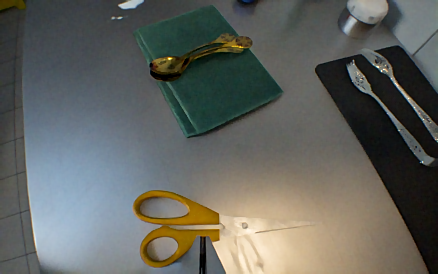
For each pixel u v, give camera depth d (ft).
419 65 1.239
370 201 0.902
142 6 1.232
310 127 1.012
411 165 0.965
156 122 0.968
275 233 0.832
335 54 1.195
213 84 1.018
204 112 0.960
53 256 0.743
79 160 0.882
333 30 1.268
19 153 3.799
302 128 1.007
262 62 1.133
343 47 1.221
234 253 0.797
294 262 0.798
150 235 0.762
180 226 0.819
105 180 0.861
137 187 0.860
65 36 1.119
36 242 0.754
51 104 0.965
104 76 1.038
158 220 0.782
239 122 0.996
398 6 1.231
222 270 0.459
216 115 0.959
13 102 4.169
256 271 0.779
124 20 1.183
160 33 1.112
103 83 1.024
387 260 0.816
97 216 0.809
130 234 0.795
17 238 3.275
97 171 0.871
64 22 1.157
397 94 1.113
